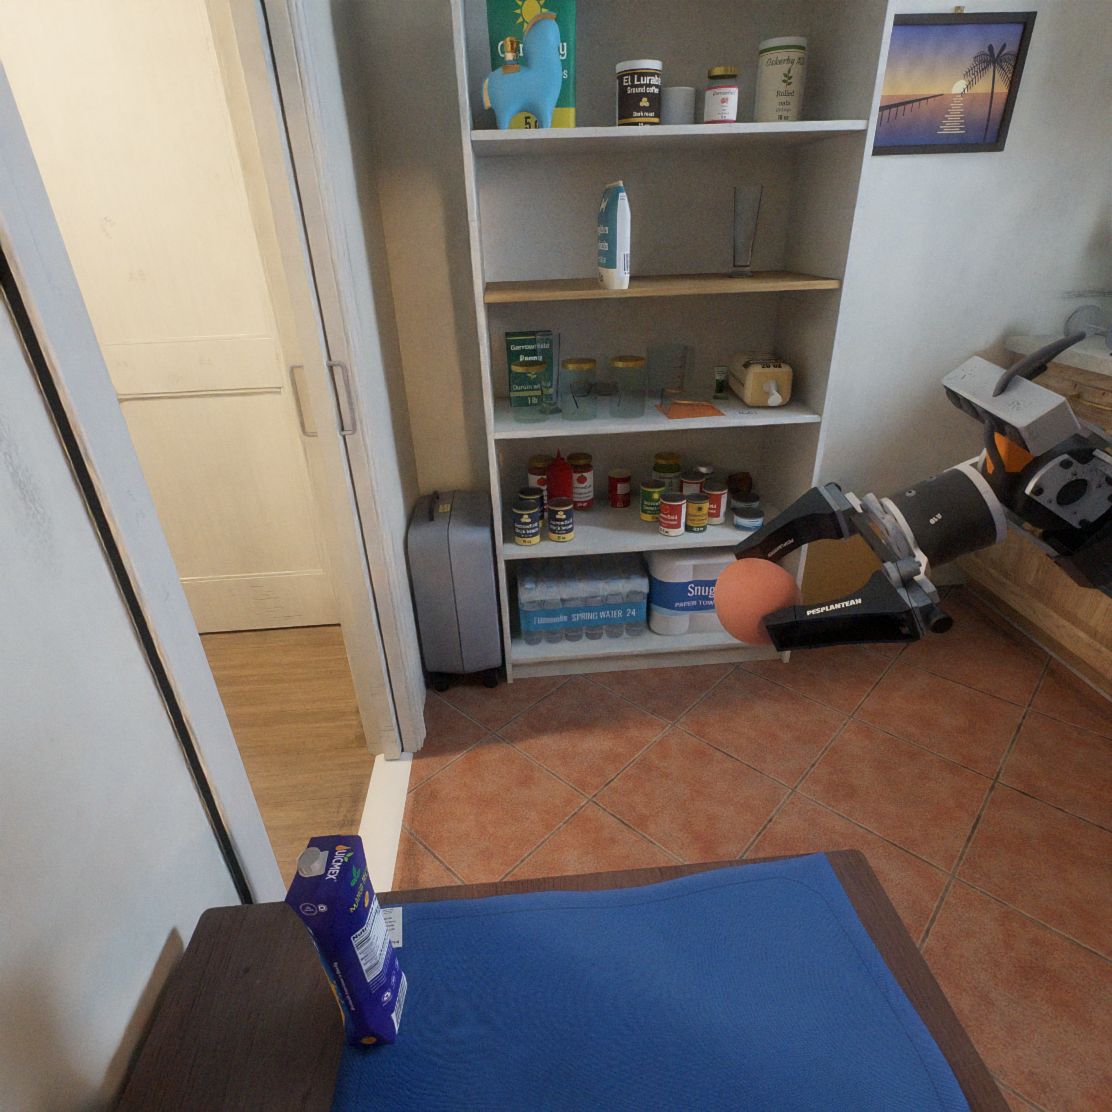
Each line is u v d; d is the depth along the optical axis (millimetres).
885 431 2174
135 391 1929
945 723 1815
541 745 1788
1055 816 1528
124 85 1609
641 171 1754
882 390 2108
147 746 538
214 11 1040
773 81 1509
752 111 1711
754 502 2003
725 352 1993
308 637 2298
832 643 411
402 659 1643
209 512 2129
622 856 1469
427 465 2103
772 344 1993
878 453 2209
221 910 559
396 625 1595
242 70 1050
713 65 1659
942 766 1676
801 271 1780
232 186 1723
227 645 2270
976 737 1763
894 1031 459
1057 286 2000
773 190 1800
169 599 559
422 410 2021
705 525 1909
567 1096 432
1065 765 1666
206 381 1932
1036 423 352
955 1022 464
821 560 2119
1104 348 1828
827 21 1560
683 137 1454
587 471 2023
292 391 1302
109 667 495
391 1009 455
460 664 1934
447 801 1625
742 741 1778
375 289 1619
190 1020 482
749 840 1496
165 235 1762
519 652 2024
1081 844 1459
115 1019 476
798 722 1837
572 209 1783
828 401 1696
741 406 1819
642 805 1595
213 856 635
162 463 2044
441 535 1760
